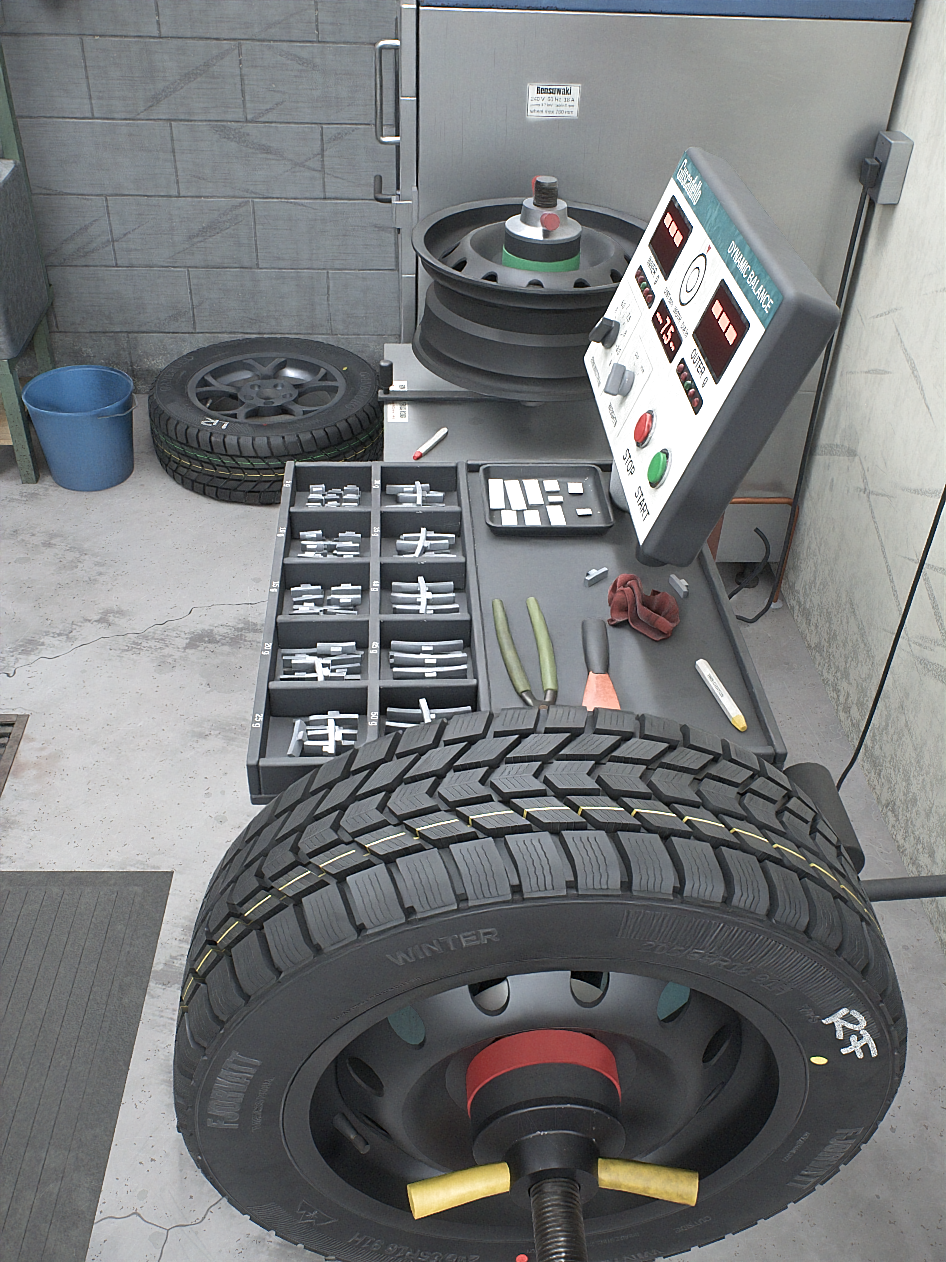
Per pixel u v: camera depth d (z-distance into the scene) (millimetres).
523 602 1390
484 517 1533
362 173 3297
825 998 897
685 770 911
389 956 831
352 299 3520
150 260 3409
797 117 2239
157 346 3572
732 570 3027
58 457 3132
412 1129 1011
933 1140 1820
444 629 1349
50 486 3218
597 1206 1125
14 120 3032
